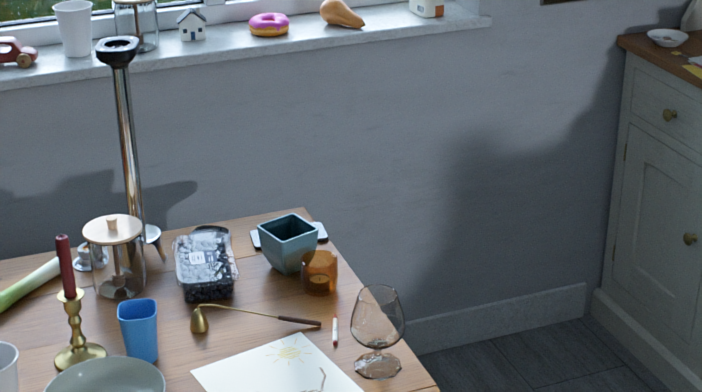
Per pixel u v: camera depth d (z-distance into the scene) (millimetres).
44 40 2461
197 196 2566
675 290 2790
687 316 2741
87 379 1664
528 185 2909
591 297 3173
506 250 2978
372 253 2819
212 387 1661
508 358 2987
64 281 1655
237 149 2551
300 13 2660
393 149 2706
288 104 2548
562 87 2811
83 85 2350
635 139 2840
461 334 3030
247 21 2613
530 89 2777
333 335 1778
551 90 2803
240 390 1654
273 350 1752
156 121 2447
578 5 2721
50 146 2382
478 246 2936
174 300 1900
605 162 2972
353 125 2635
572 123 2873
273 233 1996
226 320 1838
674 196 2727
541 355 2997
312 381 1672
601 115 2897
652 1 2798
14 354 1571
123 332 1680
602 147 2945
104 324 1831
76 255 2056
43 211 2441
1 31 2418
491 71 2711
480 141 2791
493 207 2898
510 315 3066
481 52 2677
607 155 2964
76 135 2393
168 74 2410
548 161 2898
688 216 2682
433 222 2847
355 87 2593
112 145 2434
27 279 1916
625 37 2775
